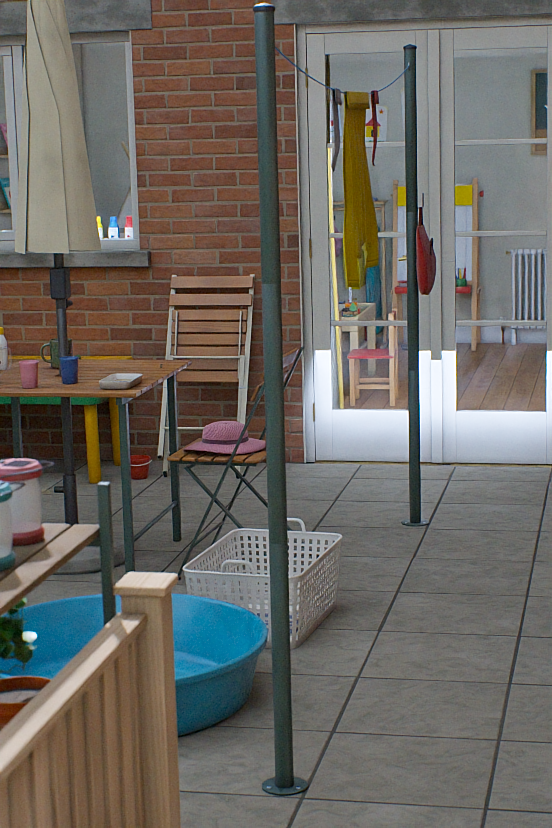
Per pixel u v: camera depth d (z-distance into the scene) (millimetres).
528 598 5804
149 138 7996
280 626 4135
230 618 5122
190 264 8071
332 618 5634
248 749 4490
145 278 8127
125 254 8067
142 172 8036
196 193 7999
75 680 2586
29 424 8388
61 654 5214
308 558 5800
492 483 7597
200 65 7882
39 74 6043
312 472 7927
